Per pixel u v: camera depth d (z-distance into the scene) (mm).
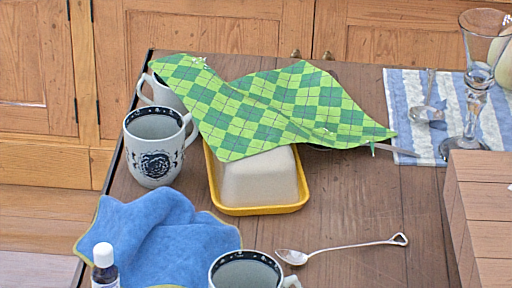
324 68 1313
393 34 2260
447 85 1282
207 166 1108
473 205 966
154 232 997
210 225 1035
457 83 1286
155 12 2267
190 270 964
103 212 1026
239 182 1057
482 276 885
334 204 1085
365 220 1065
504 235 932
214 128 1085
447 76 1299
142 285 963
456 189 999
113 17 2276
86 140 2459
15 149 2473
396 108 1234
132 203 992
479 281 882
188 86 1128
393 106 1237
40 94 2410
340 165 1142
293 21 2249
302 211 1073
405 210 1081
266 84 1255
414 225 1061
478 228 939
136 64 2348
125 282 968
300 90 1254
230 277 923
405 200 1095
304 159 1149
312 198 1092
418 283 989
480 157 1031
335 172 1131
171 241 987
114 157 1145
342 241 1036
